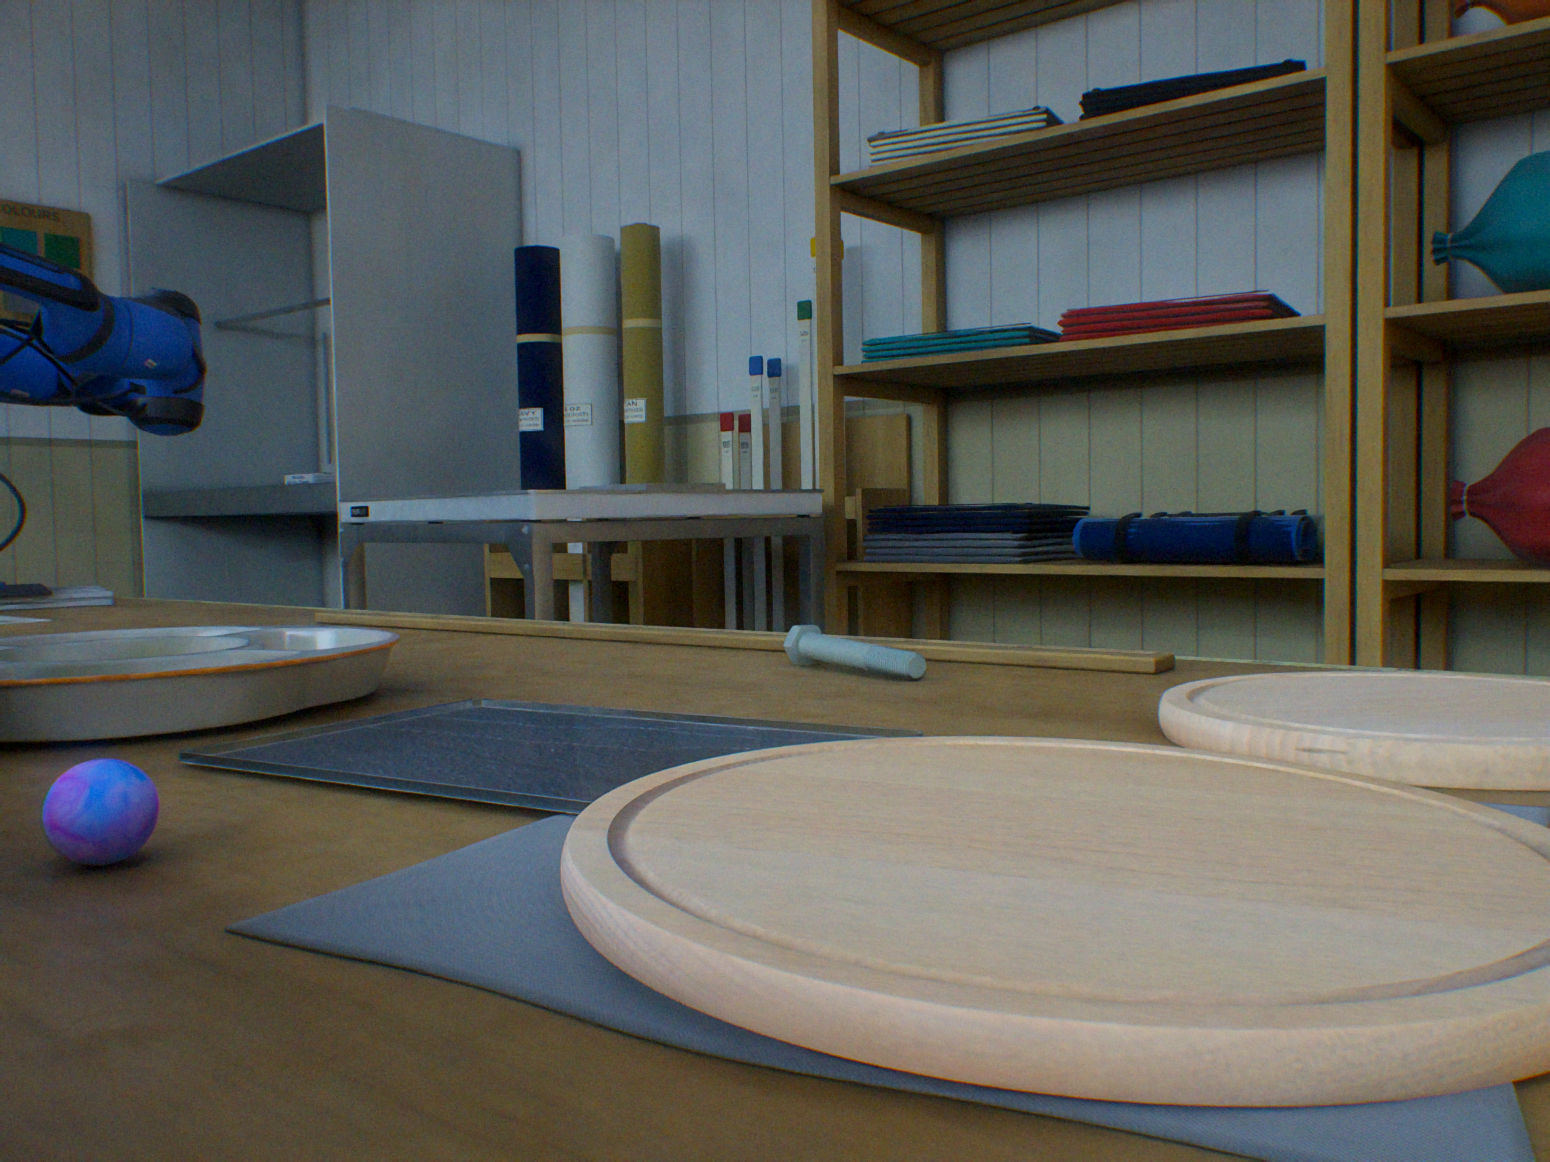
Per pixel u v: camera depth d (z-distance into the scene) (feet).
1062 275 10.614
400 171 13.542
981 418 11.157
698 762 1.585
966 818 1.325
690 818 1.313
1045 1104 0.826
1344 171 7.656
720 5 12.764
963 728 2.291
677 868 1.139
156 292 6.360
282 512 13.758
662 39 13.274
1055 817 1.332
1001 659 3.208
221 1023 0.998
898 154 9.691
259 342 16.875
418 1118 0.833
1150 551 8.765
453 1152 0.788
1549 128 8.407
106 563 15.552
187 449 16.173
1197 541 8.533
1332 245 7.719
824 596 10.248
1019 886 1.096
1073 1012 0.831
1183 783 1.496
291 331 17.216
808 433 12.028
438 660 3.564
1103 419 10.452
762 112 12.500
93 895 1.351
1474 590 8.820
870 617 11.194
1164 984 0.880
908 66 11.439
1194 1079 0.804
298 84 17.341
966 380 10.698
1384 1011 0.837
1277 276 9.536
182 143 16.160
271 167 15.141
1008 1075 0.826
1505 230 7.251
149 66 15.832
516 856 1.459
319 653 2.521
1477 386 8.746
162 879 1.408
